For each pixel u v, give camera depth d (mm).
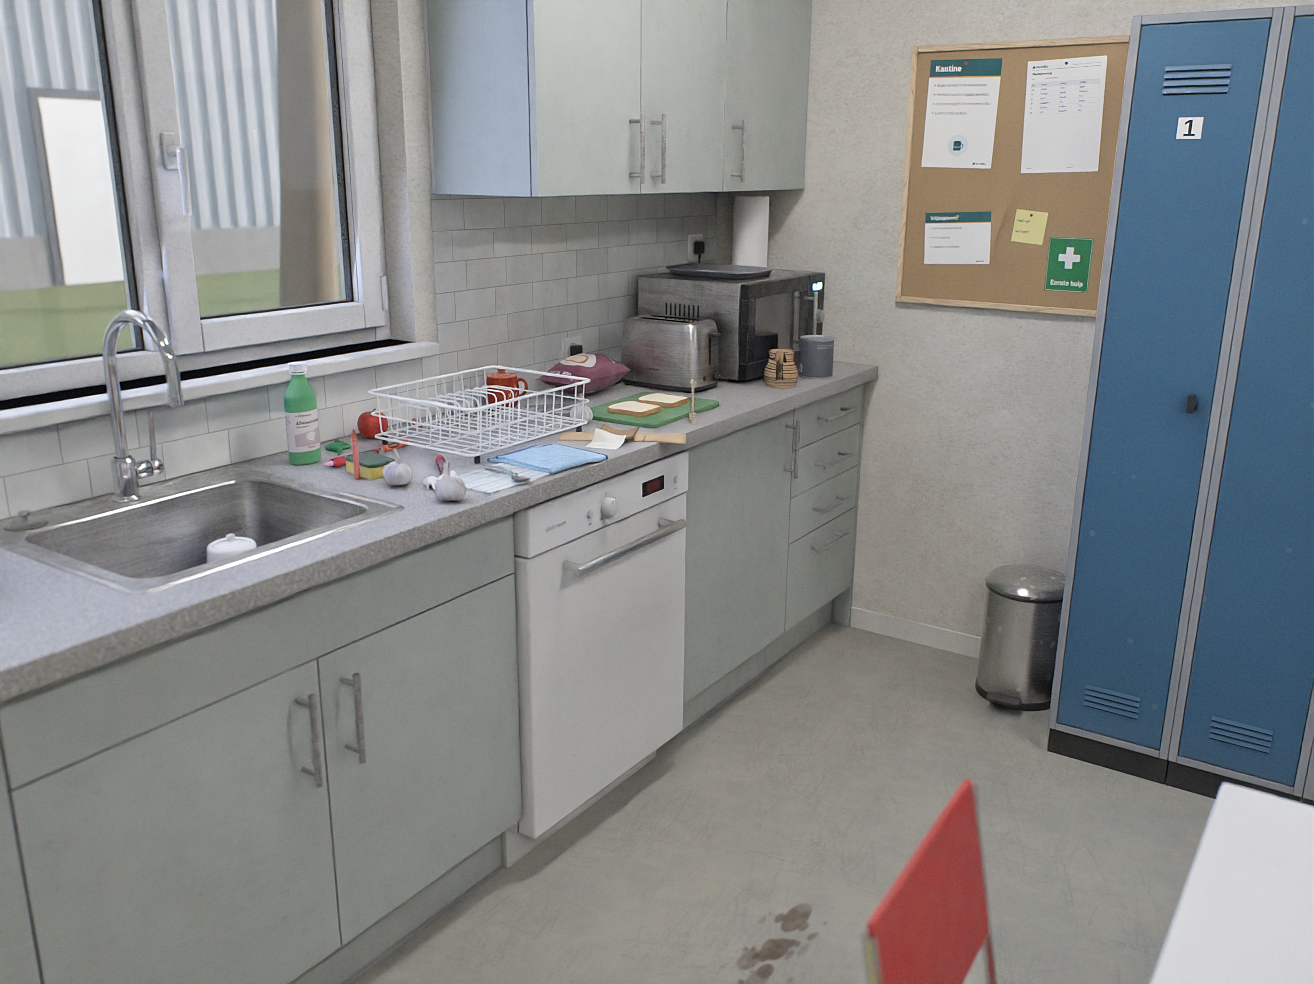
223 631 1693
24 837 1486
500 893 2409
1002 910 2371
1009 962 2217
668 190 2920
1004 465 3397
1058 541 3358
